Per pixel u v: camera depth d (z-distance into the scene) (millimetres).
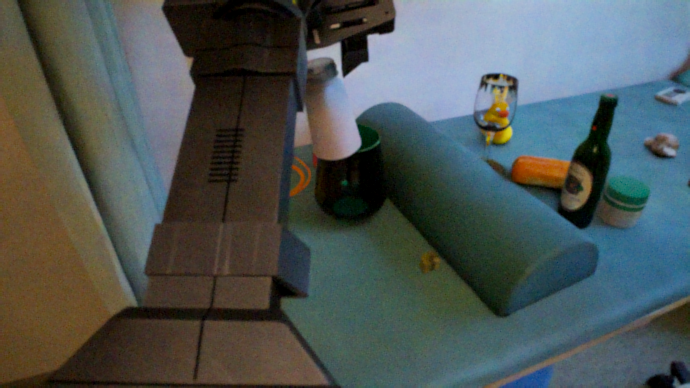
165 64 802
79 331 1062
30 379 1078
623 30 1162
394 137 783
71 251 937
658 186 785
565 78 1181
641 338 1216
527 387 806
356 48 385
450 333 531
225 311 127
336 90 448
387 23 357
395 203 744
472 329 534
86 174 545
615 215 680
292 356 118
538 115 1049
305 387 114
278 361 117
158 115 849
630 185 676
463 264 594
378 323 546
